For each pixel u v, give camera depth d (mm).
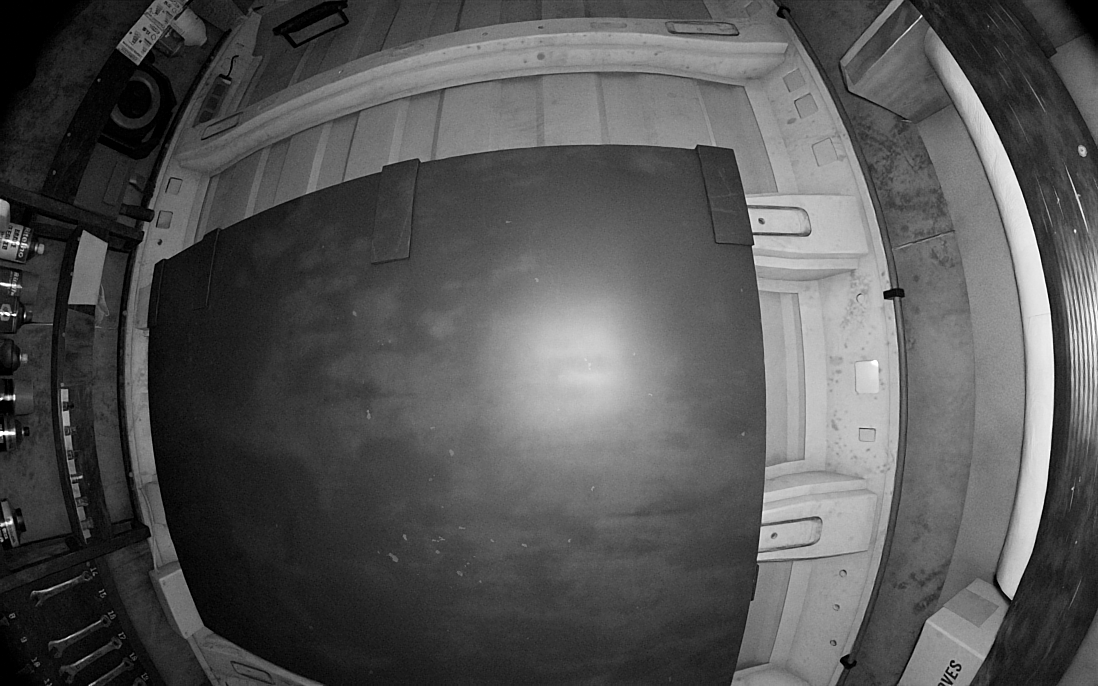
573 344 316
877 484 383
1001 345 179
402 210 312
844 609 394
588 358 316
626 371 316
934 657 132
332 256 316
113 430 310
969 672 84
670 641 316
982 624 108
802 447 492
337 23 515
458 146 516
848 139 351
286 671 449
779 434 507
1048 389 83
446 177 316
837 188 405
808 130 420
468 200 316
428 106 527
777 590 498
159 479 316
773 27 374
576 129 512
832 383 463
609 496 316
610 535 316
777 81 438
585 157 316
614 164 316
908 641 253
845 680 337
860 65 167
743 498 316
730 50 427
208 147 421
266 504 316
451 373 316
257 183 514
